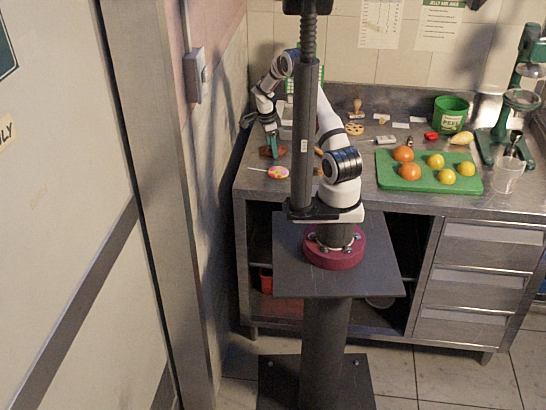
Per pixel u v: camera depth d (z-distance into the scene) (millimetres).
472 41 1864
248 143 1829
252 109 2155
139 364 1426
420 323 1914
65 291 974
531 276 1696
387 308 2089
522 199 1590
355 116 1967
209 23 1382
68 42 907
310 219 1254
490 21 1812
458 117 1836
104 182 1102
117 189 1173
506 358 2123
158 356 1594
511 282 1735
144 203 1279
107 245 1127
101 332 1154
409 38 1886
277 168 1692
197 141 1365
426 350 2150
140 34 1000
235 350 2141
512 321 1844
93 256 1080
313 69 1022
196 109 1328
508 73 1921
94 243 1080
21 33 772
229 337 2146
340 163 1197
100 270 1103
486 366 2092
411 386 2018
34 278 865
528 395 1993
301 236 1465
